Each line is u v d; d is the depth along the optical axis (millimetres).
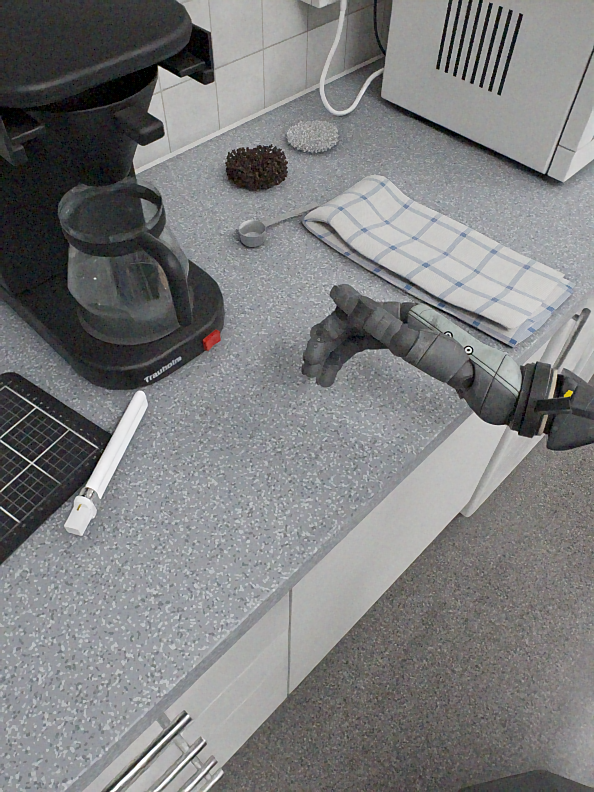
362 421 652
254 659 808
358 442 636
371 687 1335
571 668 1366
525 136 906
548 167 912
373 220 838
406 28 947
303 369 576
